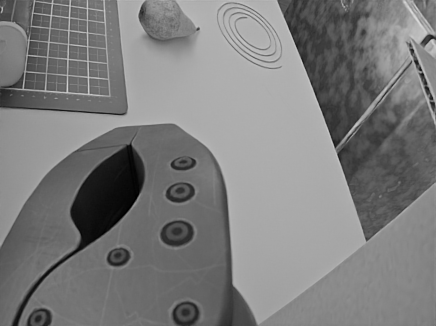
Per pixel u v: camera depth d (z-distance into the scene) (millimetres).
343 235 461
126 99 425
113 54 456
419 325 140
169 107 451
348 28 940
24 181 320
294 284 389
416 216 166
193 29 532
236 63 563
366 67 863
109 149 130
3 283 77
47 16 443
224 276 79
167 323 69
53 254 84
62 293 75
